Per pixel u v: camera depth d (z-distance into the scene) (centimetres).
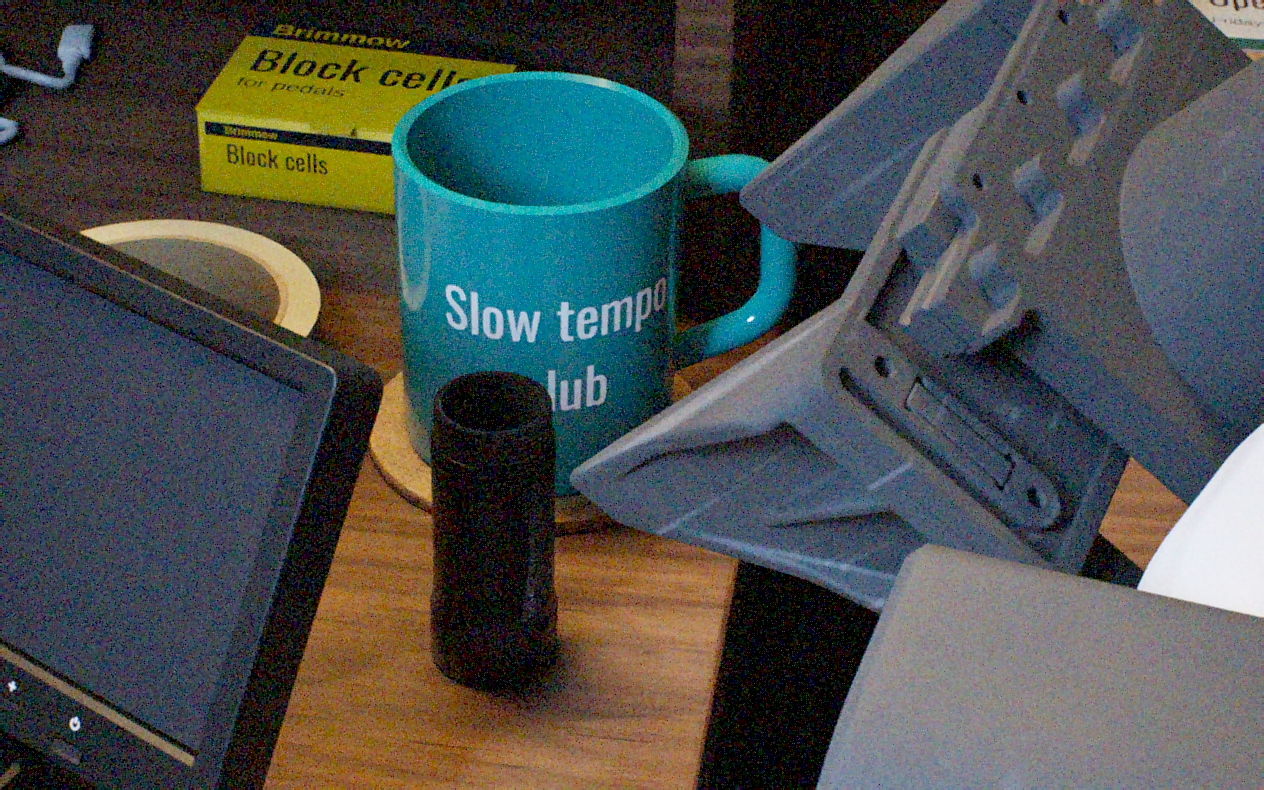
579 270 81.7
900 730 16.8
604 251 81.7
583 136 87.7
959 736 16.8
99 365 68.8
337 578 83.5
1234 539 18.4
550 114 87.5
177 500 67.6
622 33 111.4
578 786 76.5
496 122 87.4
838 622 131.5
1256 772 16.5
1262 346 42.6
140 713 68.2
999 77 45.1
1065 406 44.9
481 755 77.4
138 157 102.9
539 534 77.6
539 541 77.7
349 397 65.4
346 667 80.2
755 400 43.6
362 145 98.7
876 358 42.9
